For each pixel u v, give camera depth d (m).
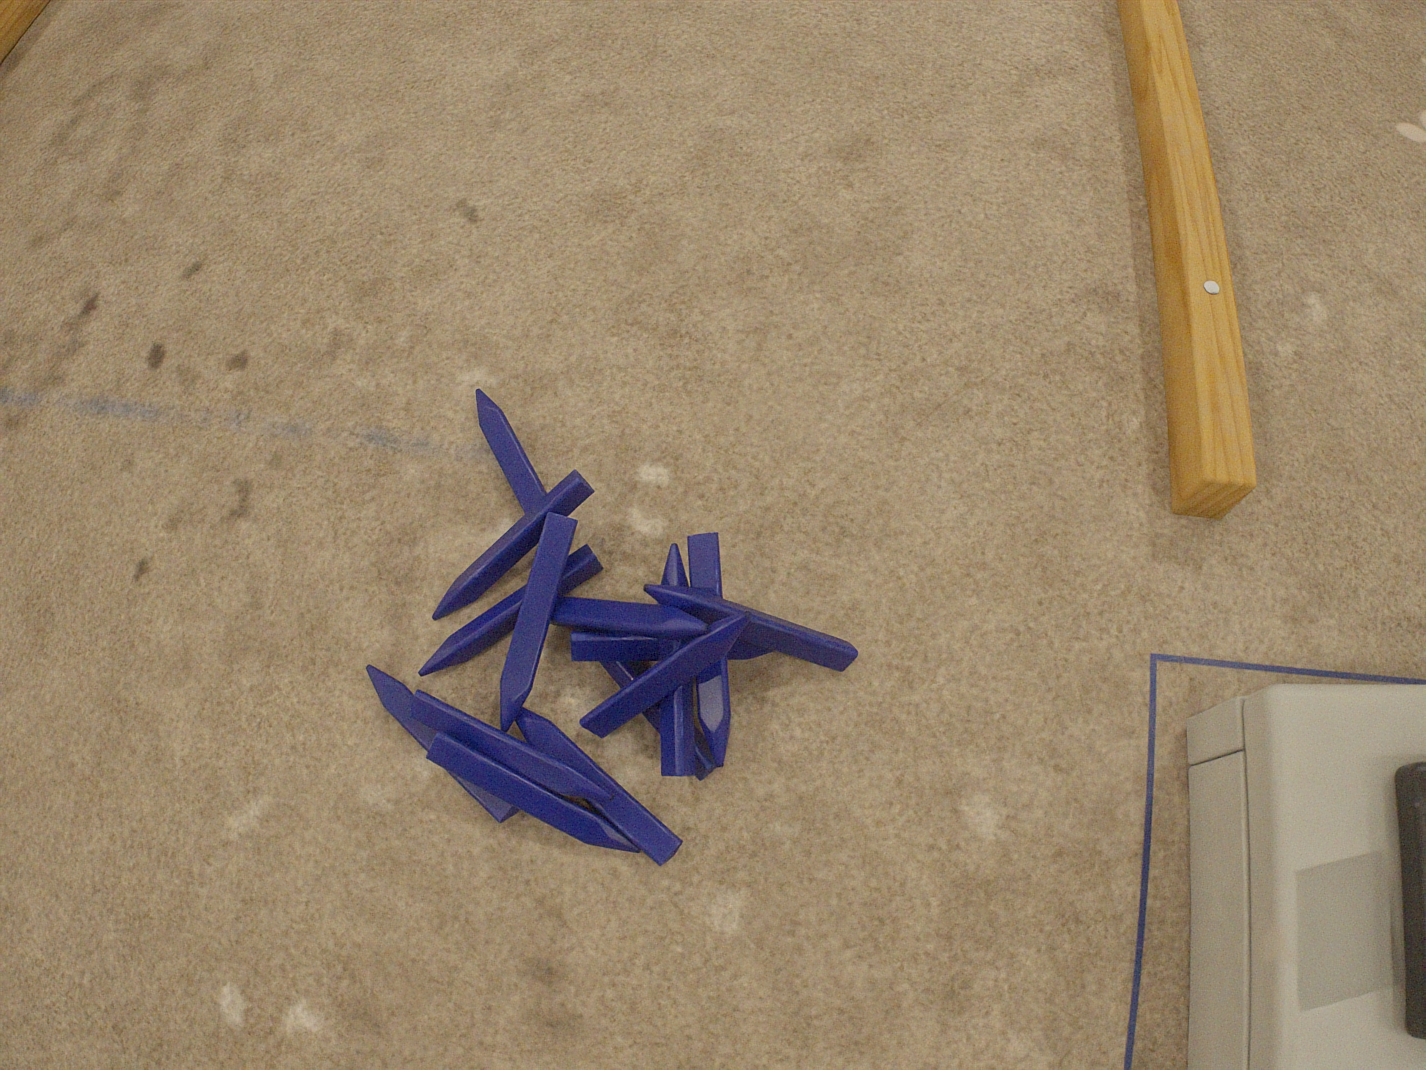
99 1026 0.304
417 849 0.335
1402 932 0.232
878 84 0.487
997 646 0.356
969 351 0.411
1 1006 0.306
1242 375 0.357
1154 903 0.311
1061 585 0.364
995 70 0.489
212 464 0.411
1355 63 0.490
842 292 0.428
